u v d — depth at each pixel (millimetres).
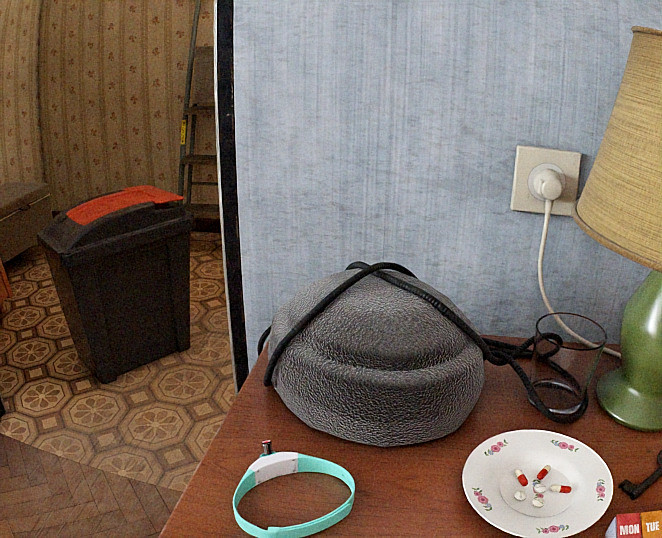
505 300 725
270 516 415
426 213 697
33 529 956
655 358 466
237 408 547
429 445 498
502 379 595
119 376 1560
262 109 680
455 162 663
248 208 740
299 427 522
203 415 1417
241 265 778
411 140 663
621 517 357
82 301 1375
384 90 643
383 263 551
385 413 467
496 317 738
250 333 822
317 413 495
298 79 656
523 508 407
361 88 647
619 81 576
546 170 625
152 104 2494
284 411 545
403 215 704
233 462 473
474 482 427
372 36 618
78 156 2681
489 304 732
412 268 732
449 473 462
